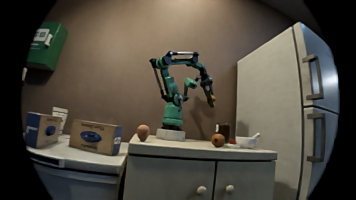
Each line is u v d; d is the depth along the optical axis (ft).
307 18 5.825
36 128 1.279
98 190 1.325
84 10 3.552
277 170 2.540
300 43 2.424
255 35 5.141
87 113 3.218
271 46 3.173
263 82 3.308
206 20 4.601
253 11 5.381
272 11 5.794
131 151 1.376
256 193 1.696
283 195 2.268
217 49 4.518
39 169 1.173
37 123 1.292
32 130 1.254
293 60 2.566
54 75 3.118
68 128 3.045
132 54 3.739
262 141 3.060
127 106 3.498
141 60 3.781
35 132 1.268
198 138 3.866
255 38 5.110
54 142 1.771
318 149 2.003
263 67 3.366
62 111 2.588
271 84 3.061
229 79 4.455
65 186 1.237
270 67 3.146
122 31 3.762
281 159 2.511
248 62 3.957
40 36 2.723
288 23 6.015
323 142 1.853
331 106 2.324
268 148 2.865
